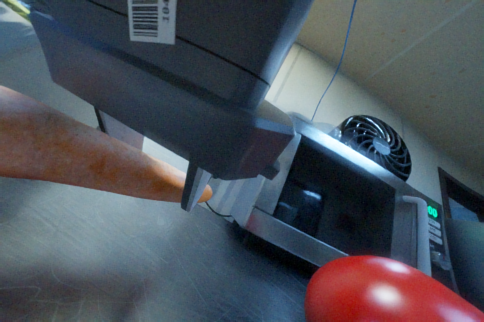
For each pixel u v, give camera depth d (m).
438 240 0.251
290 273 0.216
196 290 0.074
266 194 0.249
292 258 0.409
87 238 0.063
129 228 0.099
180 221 0.194
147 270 0.068
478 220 1.148
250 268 0.154
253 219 0.232
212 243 0.175
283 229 0.232
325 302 0.054
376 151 0.478
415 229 0.258
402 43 0.738
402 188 0.289
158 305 0.051
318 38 0.972
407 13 0.638
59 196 0.079
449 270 0.237
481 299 0.224
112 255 0.063
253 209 0.238
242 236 0.356
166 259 0.088
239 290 0.096
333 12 0.795
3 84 0.250
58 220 0.061
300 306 0.112
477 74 0.696
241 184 0.635
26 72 0.268
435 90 0.828
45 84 0.307
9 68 0.247
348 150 0.303
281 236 0.228
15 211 0.050
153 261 0.078
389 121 1.039
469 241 0.252
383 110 1.064
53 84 0.322
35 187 0.071
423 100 0.912
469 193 1.020
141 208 0.155
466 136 0.943
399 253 0.237
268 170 0.053
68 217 0.068
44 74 0.295
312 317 0.057
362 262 0.061
